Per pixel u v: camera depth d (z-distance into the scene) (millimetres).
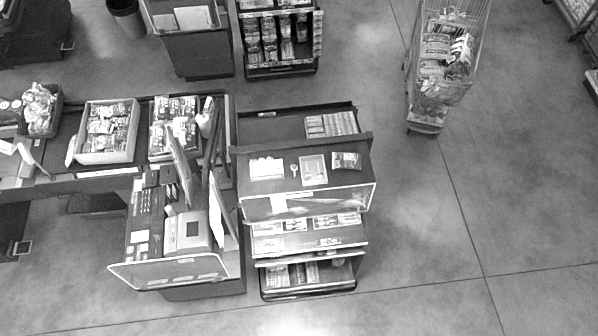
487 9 3221
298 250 2202
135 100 2696
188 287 2670
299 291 2903
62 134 2705
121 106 2661
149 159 2551
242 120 2216
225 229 2554
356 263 2743
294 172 1875
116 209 3113
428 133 3517
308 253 2387
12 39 3887
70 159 2508
